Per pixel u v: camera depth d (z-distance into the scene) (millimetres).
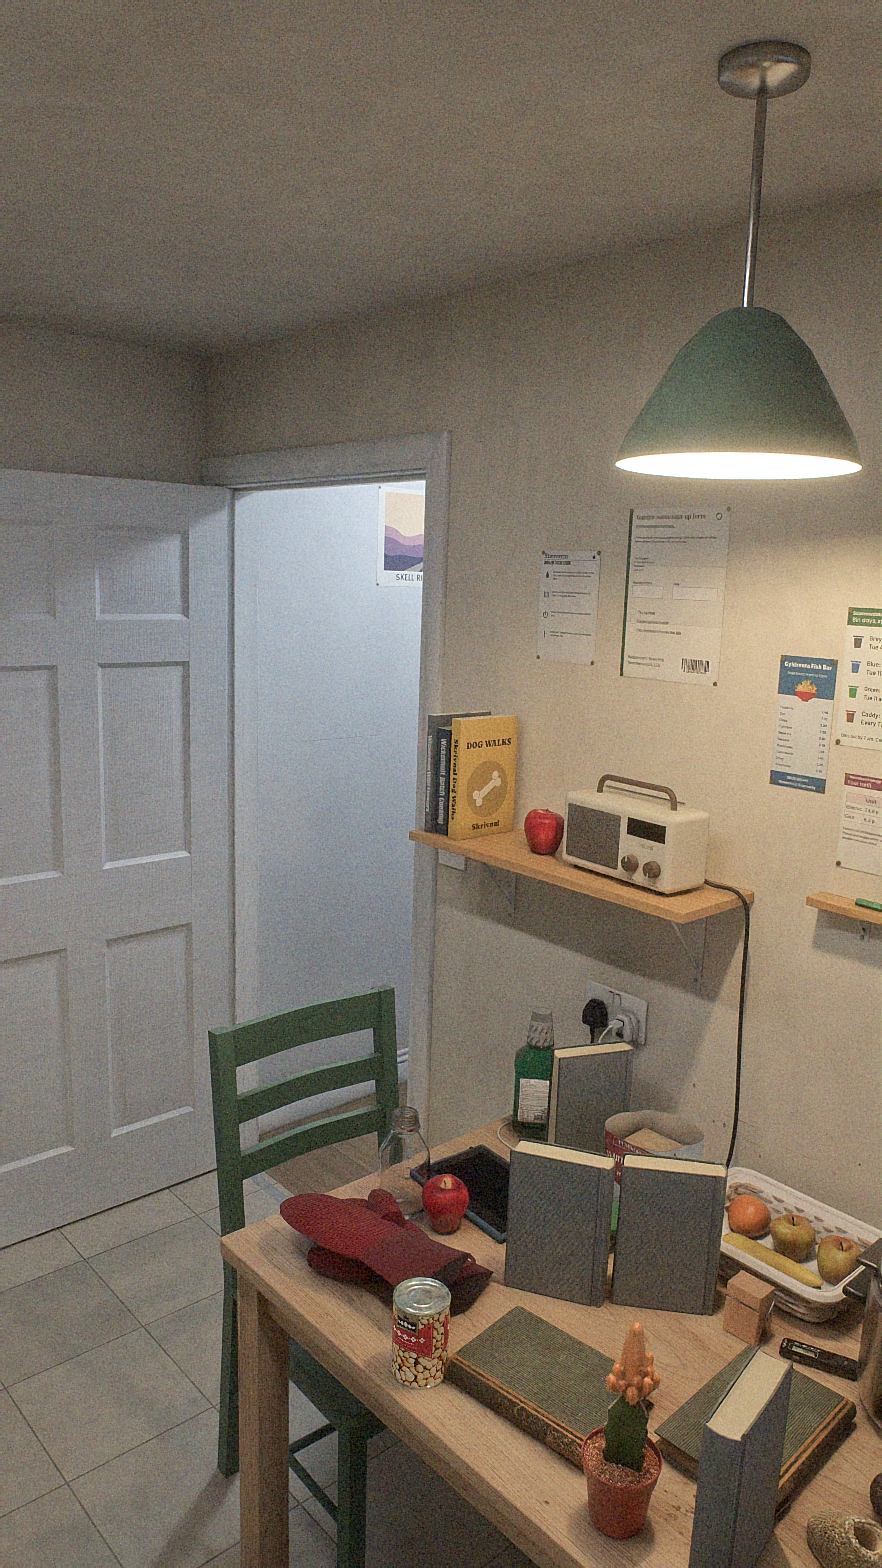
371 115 1339
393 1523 2021
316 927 3485
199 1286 2692
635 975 1999
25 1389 2320
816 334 1609
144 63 1212
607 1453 1164
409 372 2299
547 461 2034
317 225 1777
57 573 2613
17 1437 2187
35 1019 2763
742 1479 1038
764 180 1504
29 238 1885
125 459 2806
